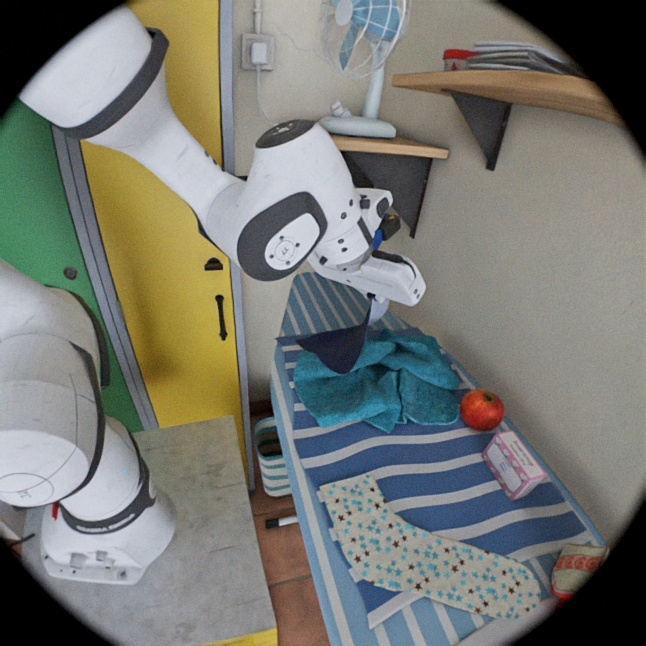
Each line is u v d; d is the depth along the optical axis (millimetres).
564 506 410
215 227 386
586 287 420
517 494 407
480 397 499
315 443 481
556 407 482
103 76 193
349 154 676
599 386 411
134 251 608
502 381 592
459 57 444
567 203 431
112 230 574
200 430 651
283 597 977
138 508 399
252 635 400
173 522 491
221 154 553
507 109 498
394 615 308
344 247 416
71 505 337
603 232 385
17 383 220
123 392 795
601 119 340
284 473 1154
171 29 423
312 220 351
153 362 767
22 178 478
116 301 651
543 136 447
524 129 478
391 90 838
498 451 442
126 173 527
